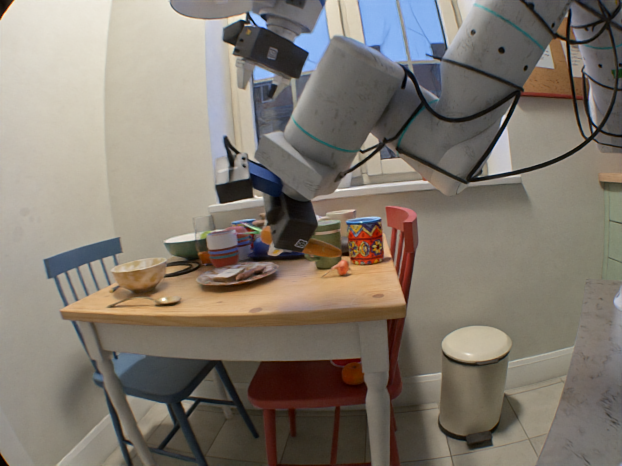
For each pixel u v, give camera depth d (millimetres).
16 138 765
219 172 435
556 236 1155
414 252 703
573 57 1004
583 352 408
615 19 285
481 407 990
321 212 1238
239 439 1186
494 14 290
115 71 1226
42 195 916
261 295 647
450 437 1065
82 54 1053
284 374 880
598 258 1144
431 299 1249
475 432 1010
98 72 1185
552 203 1137
